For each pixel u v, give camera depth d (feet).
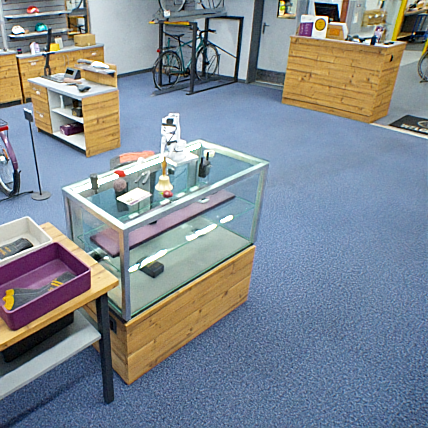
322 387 6.525
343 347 7.214
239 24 24.053
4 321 4.706
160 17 21.855
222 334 7.663
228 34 25.176
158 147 16.402
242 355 7.216
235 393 6.553
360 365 6.836
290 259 9.574
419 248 9.645
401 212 11.152
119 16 26.709
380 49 16.382
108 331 5.733
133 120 19.751
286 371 6.861
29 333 4.645
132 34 27.879
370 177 13.152
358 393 6.361
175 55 23.509
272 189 12.722
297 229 10.678
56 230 6.433
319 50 18.549
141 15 27.745
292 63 19.865
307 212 11.409
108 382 6.228
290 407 6.257
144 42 28.764
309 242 10.139
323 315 7.947
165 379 6.857
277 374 6.821
